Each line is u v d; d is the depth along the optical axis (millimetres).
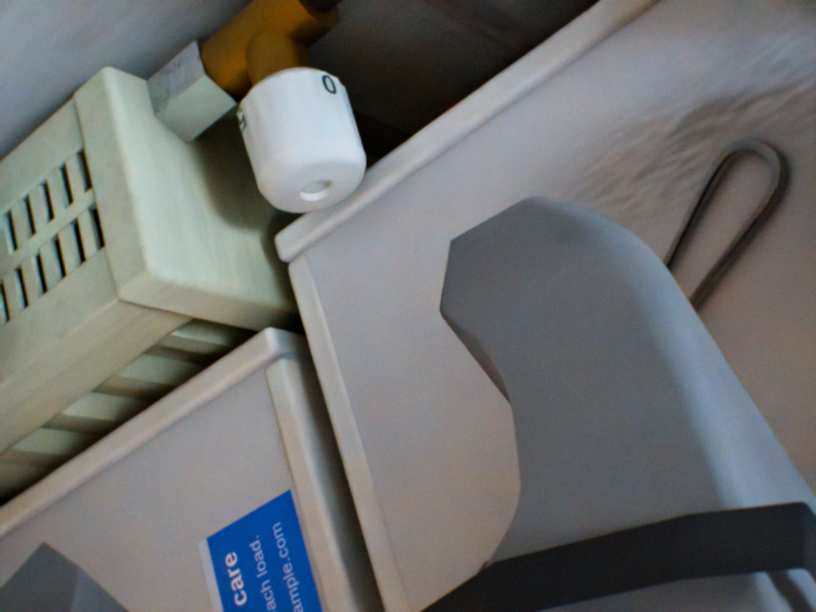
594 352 125
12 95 513
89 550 526
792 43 378
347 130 443
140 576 505
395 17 537
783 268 368
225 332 519
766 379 365
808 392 357
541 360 129
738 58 387
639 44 409
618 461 111
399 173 455
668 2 405
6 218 507
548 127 424
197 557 488
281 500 467
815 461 353
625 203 402
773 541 95
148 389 535
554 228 157
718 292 379
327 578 448
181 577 492
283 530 464
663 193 395
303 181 441
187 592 489
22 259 493
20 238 496
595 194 409
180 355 535
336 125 440
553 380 125
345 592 443
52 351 475
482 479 417
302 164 434
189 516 495
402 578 430
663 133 398
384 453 443
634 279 131
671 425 111
